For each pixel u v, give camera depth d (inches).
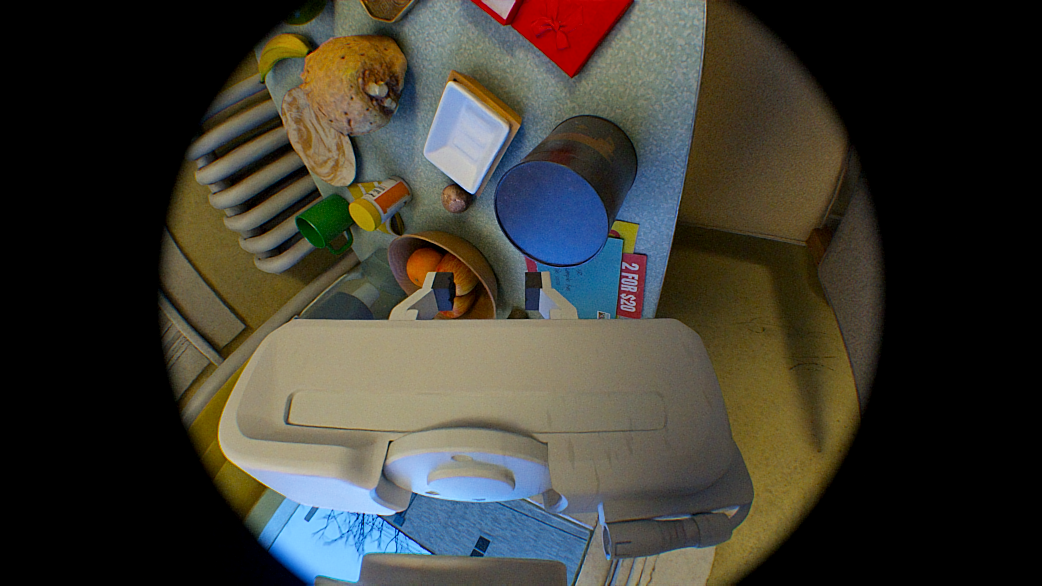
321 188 25.78
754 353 23.60
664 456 3.87
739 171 20.59
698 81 10.41
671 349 5.16
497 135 14.09
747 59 15.90
